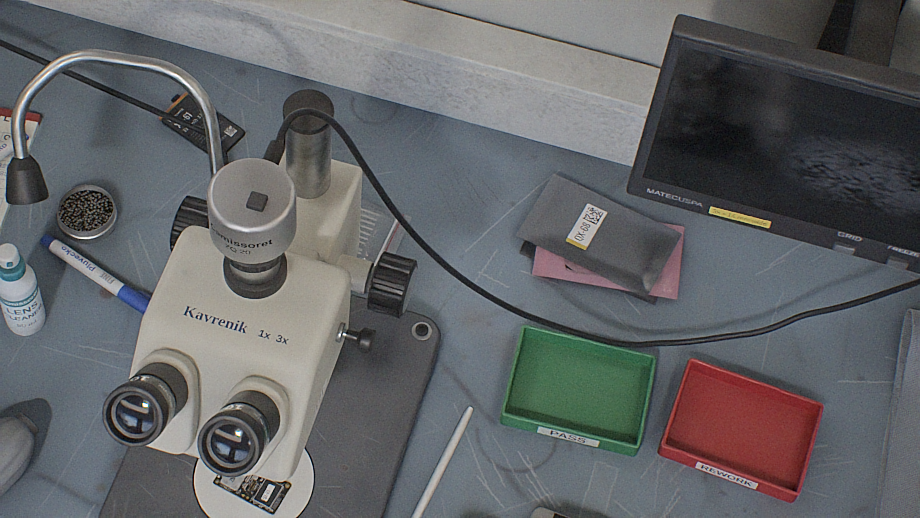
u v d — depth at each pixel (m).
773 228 1.278
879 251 1.260
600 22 1.459
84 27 1.601
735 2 1.387
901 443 1.380
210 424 1.018
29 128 1.530
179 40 1.587
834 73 1.119
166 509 1.319
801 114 1.160
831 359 1.429
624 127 1.479
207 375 1.091
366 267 1.215
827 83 1.125
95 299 1.445
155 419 1.031
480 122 1.544
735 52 1.130
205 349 1.088
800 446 1.383
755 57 1.128
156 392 1.029
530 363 1.418
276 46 1.542
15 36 1.594
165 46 1.591
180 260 1.116
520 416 1.375
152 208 1.495
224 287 1.106
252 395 1.058
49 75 1.288
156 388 1.037
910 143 1.150
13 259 1.336
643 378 1.413
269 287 1.094
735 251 1.484
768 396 1.405
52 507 1.343
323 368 1.111
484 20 1.505
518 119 1.518
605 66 1.476
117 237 1.478
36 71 1.572
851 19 1.279
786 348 1.434
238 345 1.085
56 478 1.356
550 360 1.420
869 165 1.182
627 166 1.530
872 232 1.243
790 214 1.256
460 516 1.346
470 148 1.536
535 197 1.510
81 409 1.389
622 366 1.419
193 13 1.540
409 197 1.507
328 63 1.538
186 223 1.222
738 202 1.264
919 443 1.380
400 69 1.512
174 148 1.530
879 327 1.446
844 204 1.226
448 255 1.475
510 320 1.442
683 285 1.464
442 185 1.514
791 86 1.140
